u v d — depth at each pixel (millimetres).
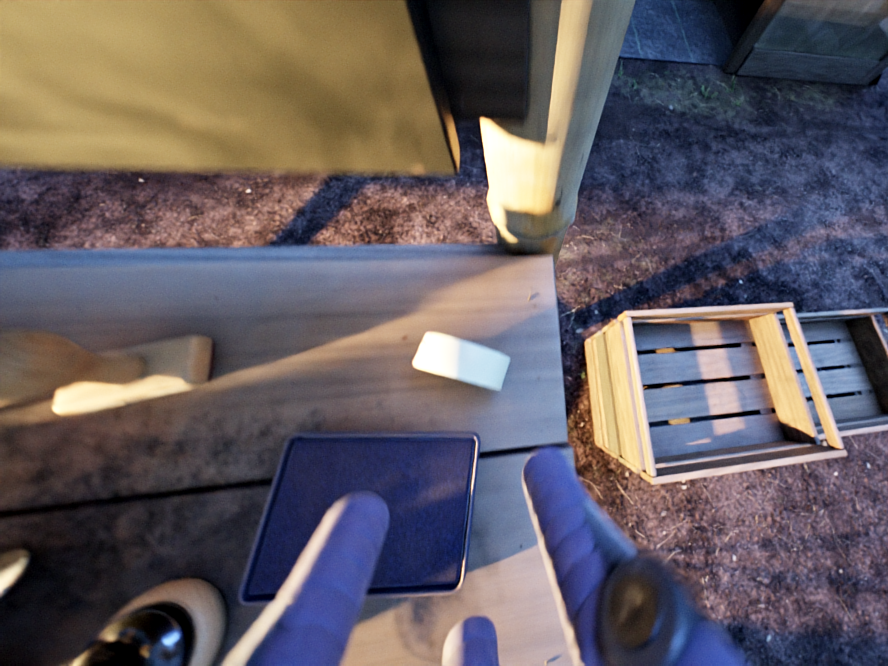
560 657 172
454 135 129
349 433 186
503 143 159
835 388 1036
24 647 148
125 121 100
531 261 258
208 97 95
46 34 76
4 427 175
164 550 166
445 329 228
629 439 701
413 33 83
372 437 193
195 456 182
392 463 184
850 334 1119
